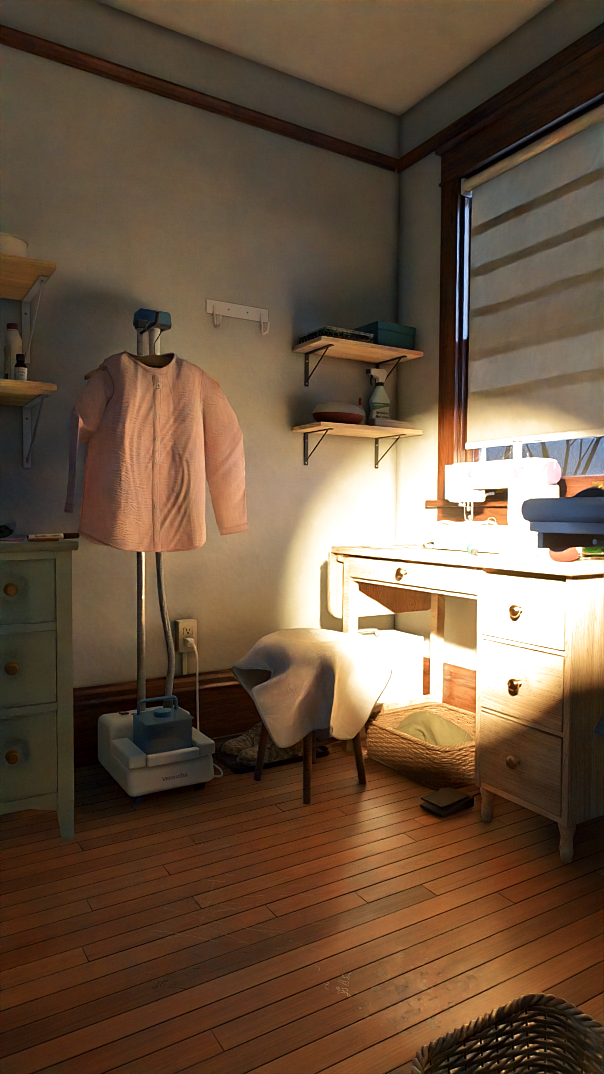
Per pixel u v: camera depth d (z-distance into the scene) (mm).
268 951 1407
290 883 1664
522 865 1755
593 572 1729
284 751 2469
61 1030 1191
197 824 1974
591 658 1769
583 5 2261
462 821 2003
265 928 1485
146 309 2371
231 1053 1143
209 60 2586
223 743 2643
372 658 2214
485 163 2623
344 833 1924
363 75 2764
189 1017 1223
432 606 2787
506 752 1905
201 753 2175
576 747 1751
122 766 2114
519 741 1866
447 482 2341
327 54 2638
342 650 2117
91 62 2349
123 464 2098
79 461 2396
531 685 1829
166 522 2200
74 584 2402
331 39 2554
